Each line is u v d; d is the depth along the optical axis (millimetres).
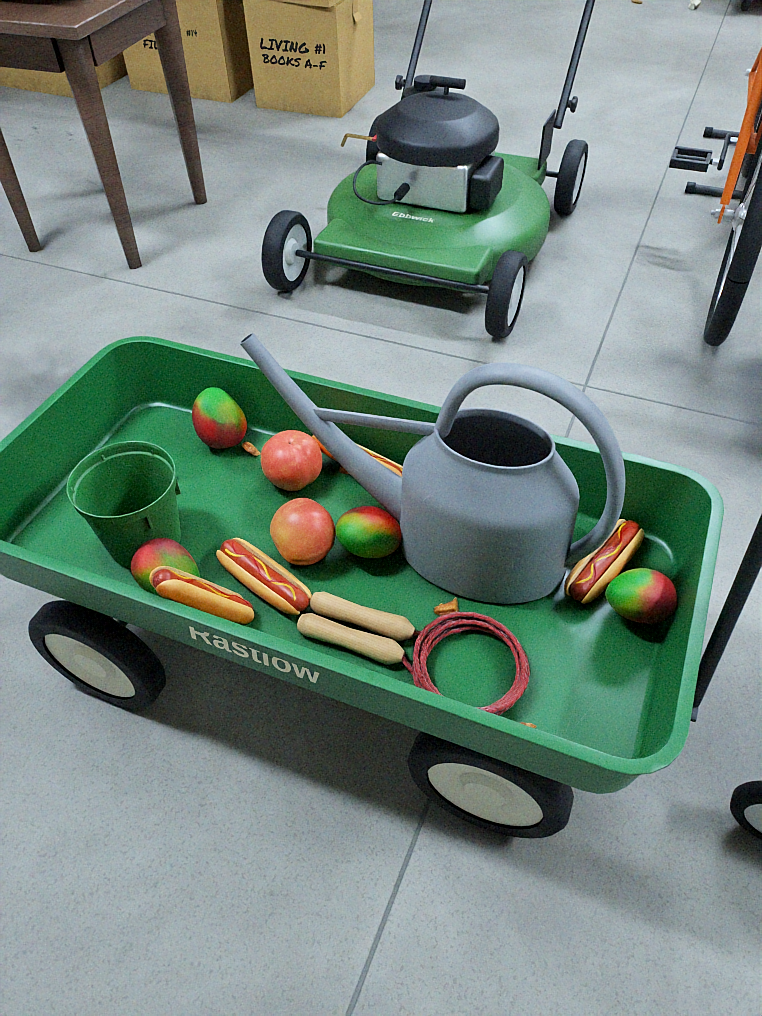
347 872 965
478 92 2699
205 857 981
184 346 1143
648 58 2888
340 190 1921
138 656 1005
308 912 935
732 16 3199
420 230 1747
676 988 873
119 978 892
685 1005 862
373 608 947
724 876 952
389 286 1871
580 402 764
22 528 1049
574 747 709
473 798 945
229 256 1984
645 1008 861
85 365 1117
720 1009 859
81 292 1884
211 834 1000
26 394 1619
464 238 1738
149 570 912
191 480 1104
